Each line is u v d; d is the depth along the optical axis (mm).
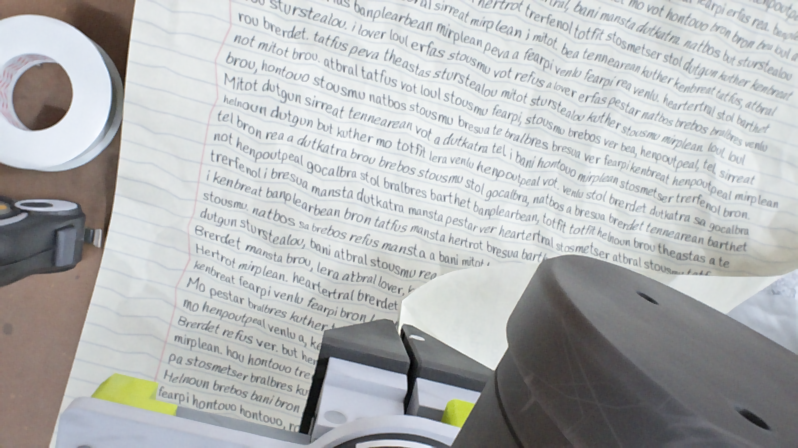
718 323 85
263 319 283
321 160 267
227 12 250
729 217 304
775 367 77
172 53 256
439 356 209
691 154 300
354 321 278
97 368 284
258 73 258
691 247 305
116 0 283
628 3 260
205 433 159
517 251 293
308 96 262
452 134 274
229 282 281
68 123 266
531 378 60
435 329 276
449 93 269
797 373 80
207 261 281
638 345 58
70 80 282
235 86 259
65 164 281
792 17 272
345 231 271
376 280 276
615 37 268
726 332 82
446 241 281
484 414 70
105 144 283
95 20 282
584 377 55
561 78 274
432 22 256
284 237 272
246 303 282
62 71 281
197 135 265
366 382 186
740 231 303
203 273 282
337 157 267
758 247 301
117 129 283
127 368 285
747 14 269
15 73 277
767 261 298
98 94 266
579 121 284
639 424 50
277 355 286
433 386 193
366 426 159
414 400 190
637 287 82
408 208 275
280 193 269
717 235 304
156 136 267
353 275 275
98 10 283
